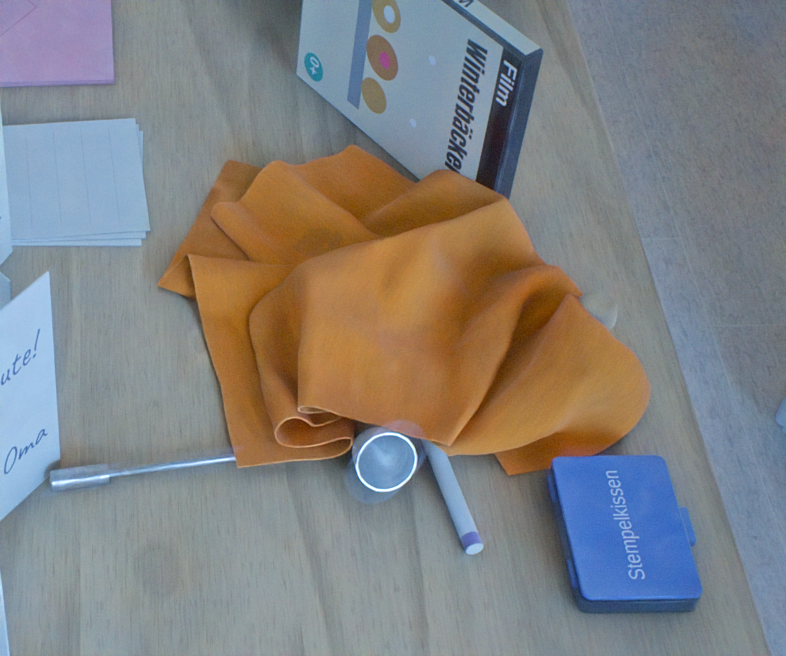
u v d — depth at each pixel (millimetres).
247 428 905
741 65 2522
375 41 1008
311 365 899
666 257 2259
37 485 883
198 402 920
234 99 1087
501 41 909
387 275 947
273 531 863
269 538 860
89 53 1113
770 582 1917
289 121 1072
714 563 848
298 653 816
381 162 1036
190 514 871
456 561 850
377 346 918
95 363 939
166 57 1116
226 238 1002
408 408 896
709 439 2054
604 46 2555
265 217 1007
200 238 1002
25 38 1124
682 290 2219
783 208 2319
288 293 951
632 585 820
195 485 883
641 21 2594
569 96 1086
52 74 1099
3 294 787
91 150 1052
